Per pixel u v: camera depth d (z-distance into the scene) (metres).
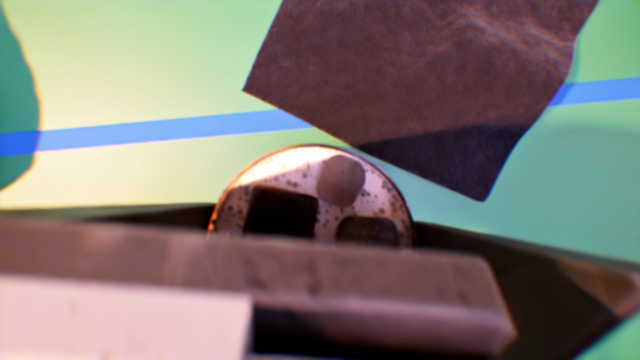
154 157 0.263
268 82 0.254
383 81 0.256
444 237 0.100
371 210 0.121
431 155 0.264
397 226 0.122
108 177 0.264
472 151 0.264
